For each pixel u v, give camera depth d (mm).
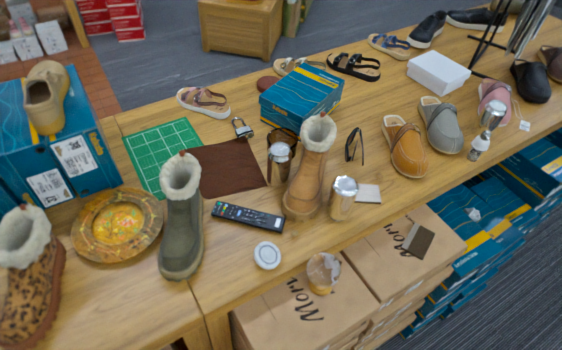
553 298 1670
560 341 1540
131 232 929
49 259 804
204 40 2960
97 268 868
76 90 978
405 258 985
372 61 1426
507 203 1497
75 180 955
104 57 2946
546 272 1759
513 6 1802
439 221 1069
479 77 1466
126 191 1000
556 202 1752
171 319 793
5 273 852
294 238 941
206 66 2891
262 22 2721
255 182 1062
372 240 1021
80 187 978
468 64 1530
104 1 3014
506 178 1556
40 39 2856
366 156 1147
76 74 1029
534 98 1334
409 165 1059
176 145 1154
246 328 850
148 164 1096
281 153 975
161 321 790
